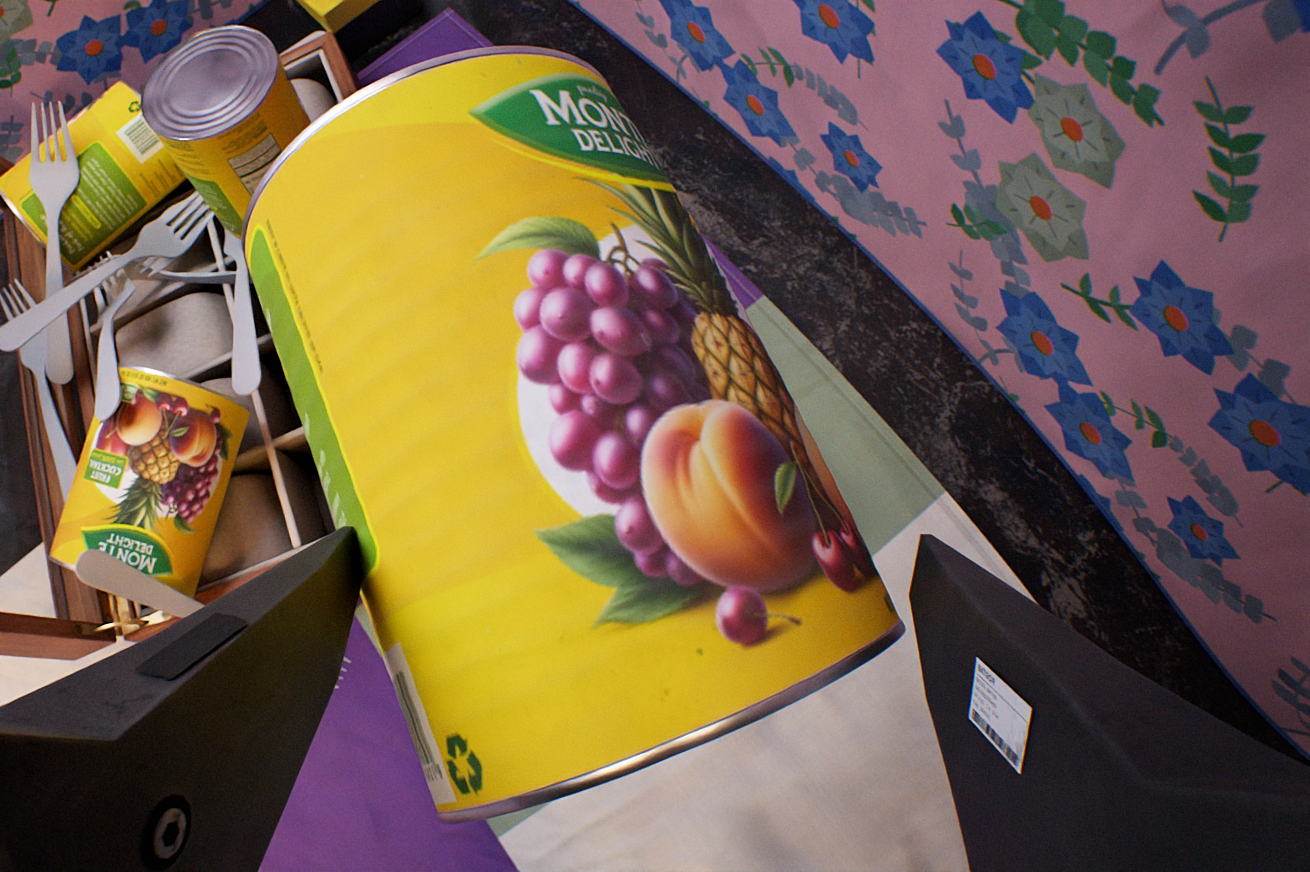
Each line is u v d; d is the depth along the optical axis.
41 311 0.482
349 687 0.471
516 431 0.110
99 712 0.084
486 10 0.594
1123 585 0.350
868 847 0.359
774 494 0.106
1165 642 0.332
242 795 0.100
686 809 0.395
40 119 0.642
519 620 0.106
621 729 0.097
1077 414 0.345
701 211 0.493
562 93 0.131
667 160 0.511
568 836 0.409
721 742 0.400
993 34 0.255
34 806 0.070
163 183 0.531
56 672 0.535
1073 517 0.371
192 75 0.442
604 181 0.124
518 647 0.105
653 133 0.520
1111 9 0.196
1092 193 0.256
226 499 0.480
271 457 0.471
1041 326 0.337
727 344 0.117
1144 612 0.341
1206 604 0.307
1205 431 0.259
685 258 0.123
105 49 0.627
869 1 0.308
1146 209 0.233
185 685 0.089
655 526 0.103
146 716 0.084
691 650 0.098
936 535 0.394
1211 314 0.227
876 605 0.106
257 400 0.485
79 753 0.075
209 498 0.431
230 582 0.453
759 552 0.102
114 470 0.413
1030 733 0.073
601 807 0.409
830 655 0.097
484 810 0.108
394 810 0.442
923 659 0.102
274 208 0.141
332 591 0.120
